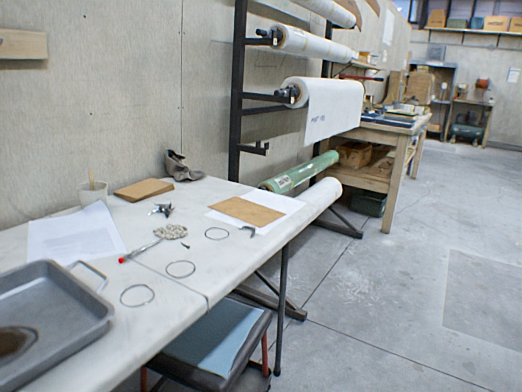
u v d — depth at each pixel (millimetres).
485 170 4968
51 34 842
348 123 1997
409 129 2320
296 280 1971
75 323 535
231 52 1545
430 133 7792
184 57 1296
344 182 2726
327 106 1622
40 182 914
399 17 4698
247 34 1618
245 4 1356
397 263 2215
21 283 603
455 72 6647
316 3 1546
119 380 473
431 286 1974
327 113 1644
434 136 7763
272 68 1902
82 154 1014
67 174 984
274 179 1663
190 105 1394
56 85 890
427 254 2353
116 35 1014
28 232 810
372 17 3456
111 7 973
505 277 2099
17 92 805
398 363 1402
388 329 1607
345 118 1927
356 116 2131
